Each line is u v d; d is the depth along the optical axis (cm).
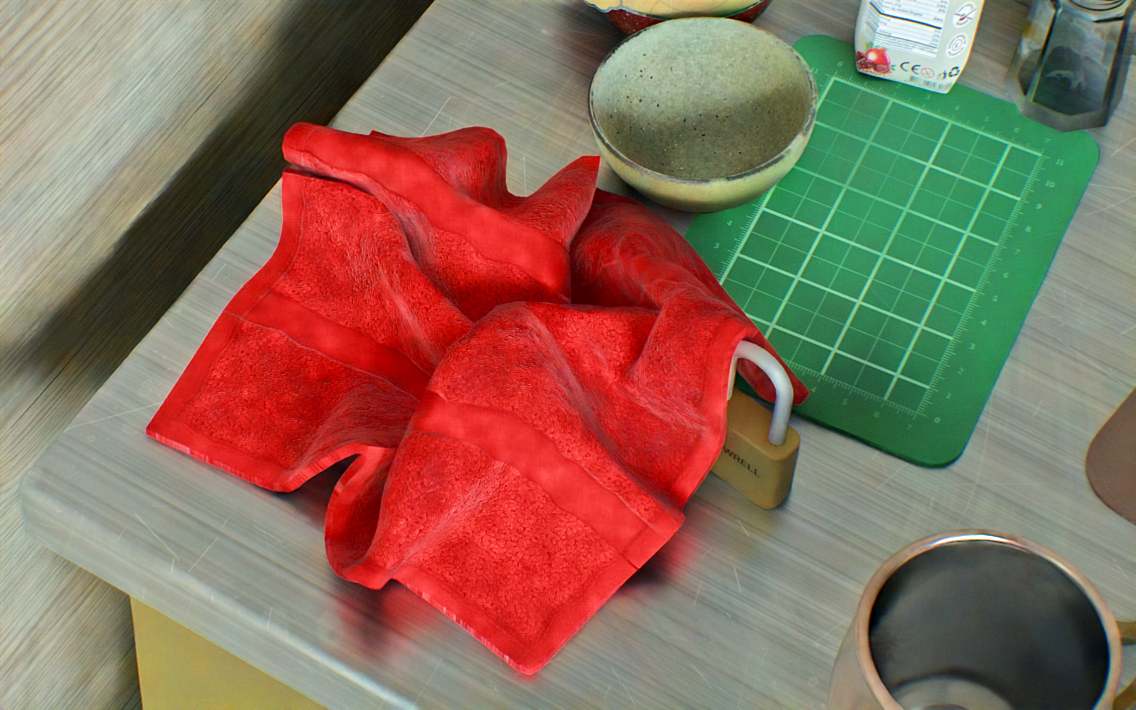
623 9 120.1
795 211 118.2
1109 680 95.0
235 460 110.1
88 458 110.5
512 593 107.0
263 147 132.5
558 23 124.3
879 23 119.8
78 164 117.1
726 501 110.1
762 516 109.8
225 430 110.9
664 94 119.4
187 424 111.1
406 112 121.1
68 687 141.0
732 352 105.7
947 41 119.5
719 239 117.3
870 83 122.4
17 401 121.9
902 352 114.2
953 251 117.2
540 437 106.1
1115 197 119.4
